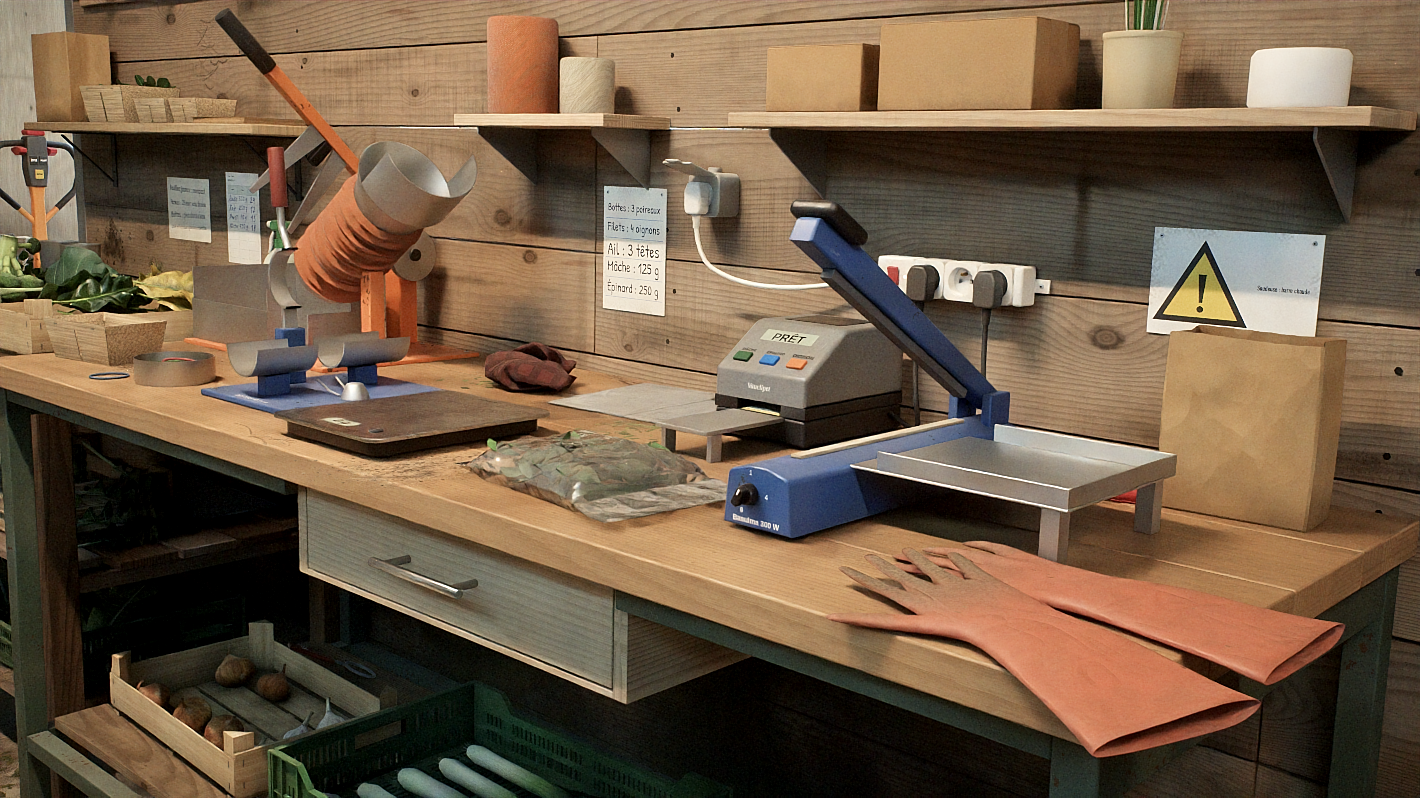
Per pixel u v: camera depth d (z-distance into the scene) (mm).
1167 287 1668
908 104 1728
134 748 2364
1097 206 1722
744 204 2120
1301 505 1433
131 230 3552
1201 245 1634
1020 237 1800
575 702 2534
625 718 2443
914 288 1841
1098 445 1463
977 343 1862
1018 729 1042
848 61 1804
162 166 3397
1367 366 1526
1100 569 1282
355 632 2940
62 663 2577
